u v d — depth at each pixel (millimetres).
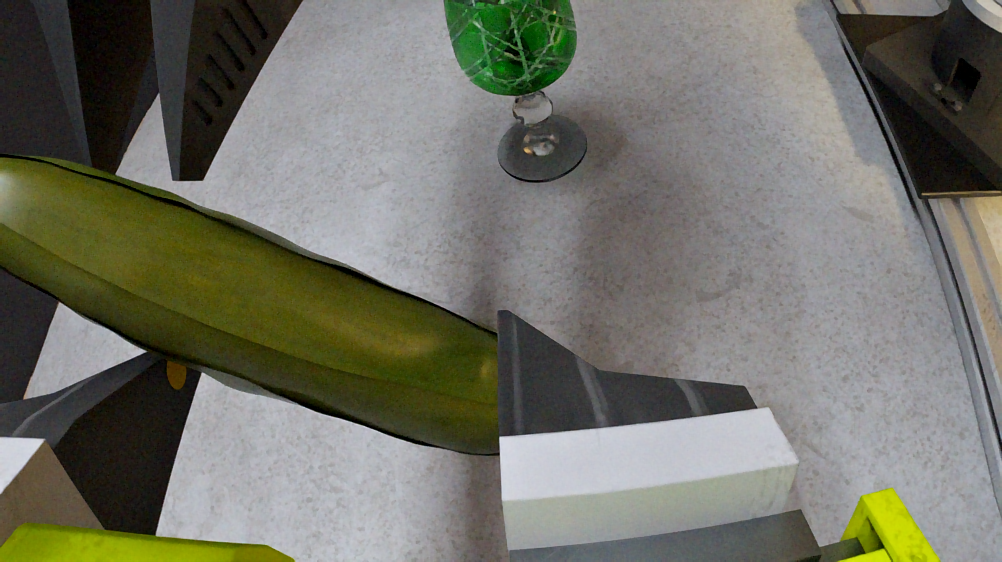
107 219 92
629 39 475
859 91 398
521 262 381
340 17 596
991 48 272
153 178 527
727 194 375
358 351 118
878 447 272
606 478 67
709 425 74
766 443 69
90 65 105
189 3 82
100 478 87
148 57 119
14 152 420
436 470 321
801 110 399
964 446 258
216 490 340
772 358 313
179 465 354
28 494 69
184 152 96
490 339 144
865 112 387
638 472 68
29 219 84
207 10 85
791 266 339
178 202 116
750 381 309
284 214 452
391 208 430
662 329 337
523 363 102
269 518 324
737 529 69
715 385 85
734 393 82
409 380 124
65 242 87
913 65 337
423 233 411
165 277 96
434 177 437
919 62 337
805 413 293
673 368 324
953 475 252
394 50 536
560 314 356
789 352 312
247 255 108
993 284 270
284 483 334
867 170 361
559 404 84
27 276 89
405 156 455
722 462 67
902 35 353
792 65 425
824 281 329
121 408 98
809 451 282
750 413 75
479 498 308
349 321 118
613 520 68
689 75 439
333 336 115
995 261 276
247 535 320
